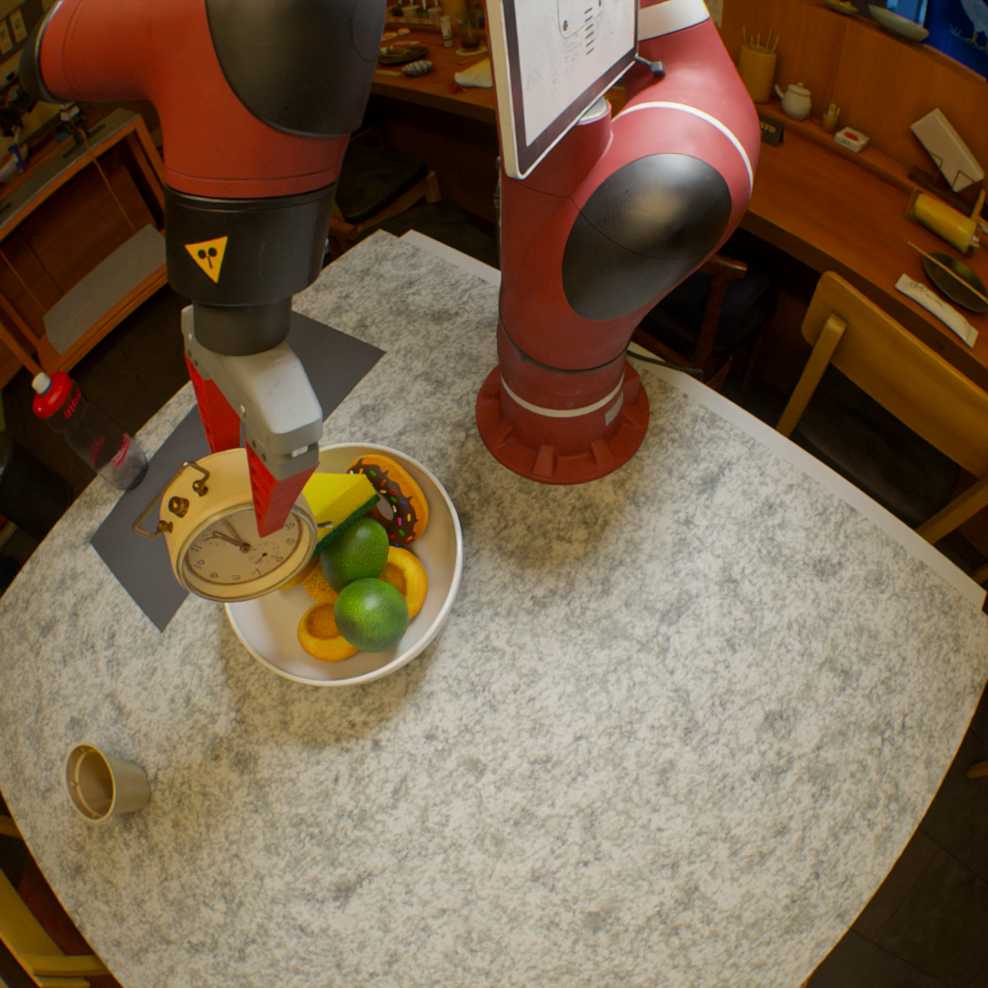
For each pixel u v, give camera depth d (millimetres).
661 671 533
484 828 471
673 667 534
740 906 405
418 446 678
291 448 257
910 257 766
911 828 409
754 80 943
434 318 779
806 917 385
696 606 561
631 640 551
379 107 1731
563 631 561
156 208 2318
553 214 390
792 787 459
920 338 726
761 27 872
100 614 598
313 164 190
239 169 171
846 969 762
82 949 520
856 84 822
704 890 420
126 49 126
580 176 362
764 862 425
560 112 290
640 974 380
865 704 488
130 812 472
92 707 536
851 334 662
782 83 962
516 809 479
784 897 402
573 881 439
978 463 610
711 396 686
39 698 539
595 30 283
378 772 503
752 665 525
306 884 443
